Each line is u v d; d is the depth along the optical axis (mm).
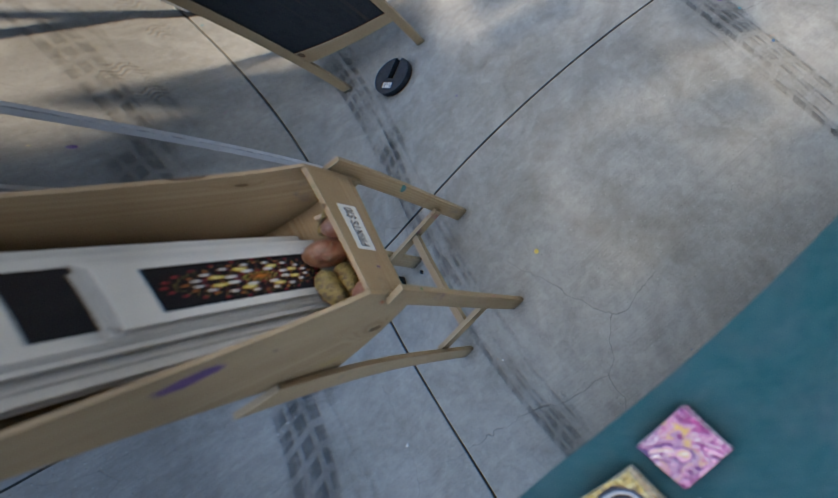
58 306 625
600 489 489
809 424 529
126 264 668
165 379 573
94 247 701
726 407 546
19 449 553
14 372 582
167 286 663
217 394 649
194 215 771
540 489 519
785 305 583
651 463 526
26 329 603
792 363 558
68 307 627
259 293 706
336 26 1515
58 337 605
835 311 575
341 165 880
